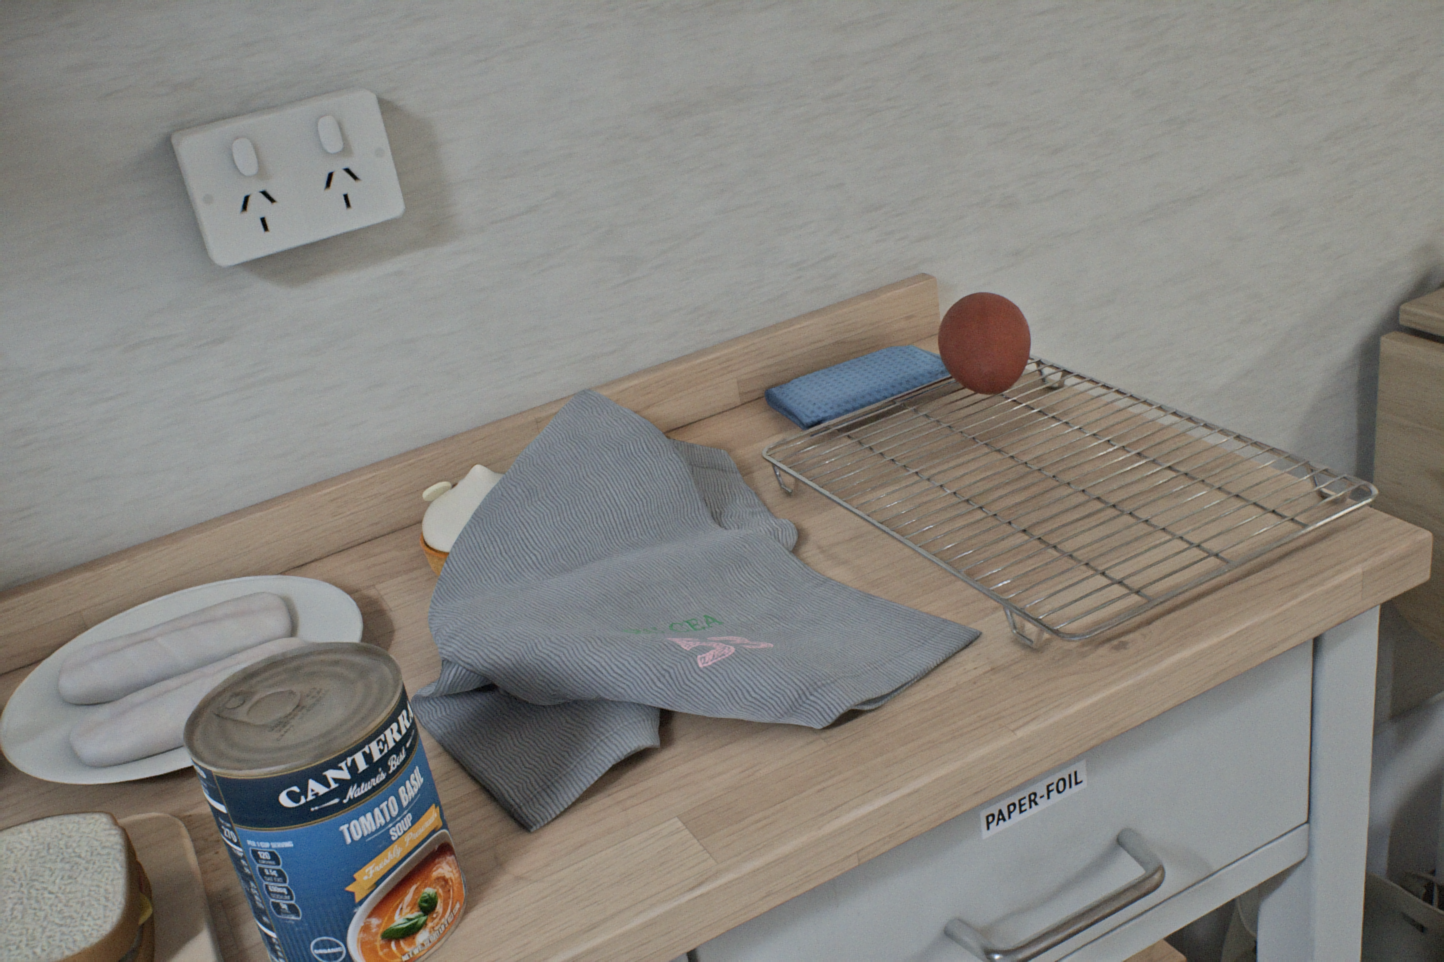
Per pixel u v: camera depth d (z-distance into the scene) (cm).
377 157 86.8
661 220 100.2
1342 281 132.9
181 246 86.8
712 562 82.0
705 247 102.5
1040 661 72.2
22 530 88.2
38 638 89.0
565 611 77.1
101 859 62.9
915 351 105.3
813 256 106.7
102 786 76.3
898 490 86.4
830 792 66.0
